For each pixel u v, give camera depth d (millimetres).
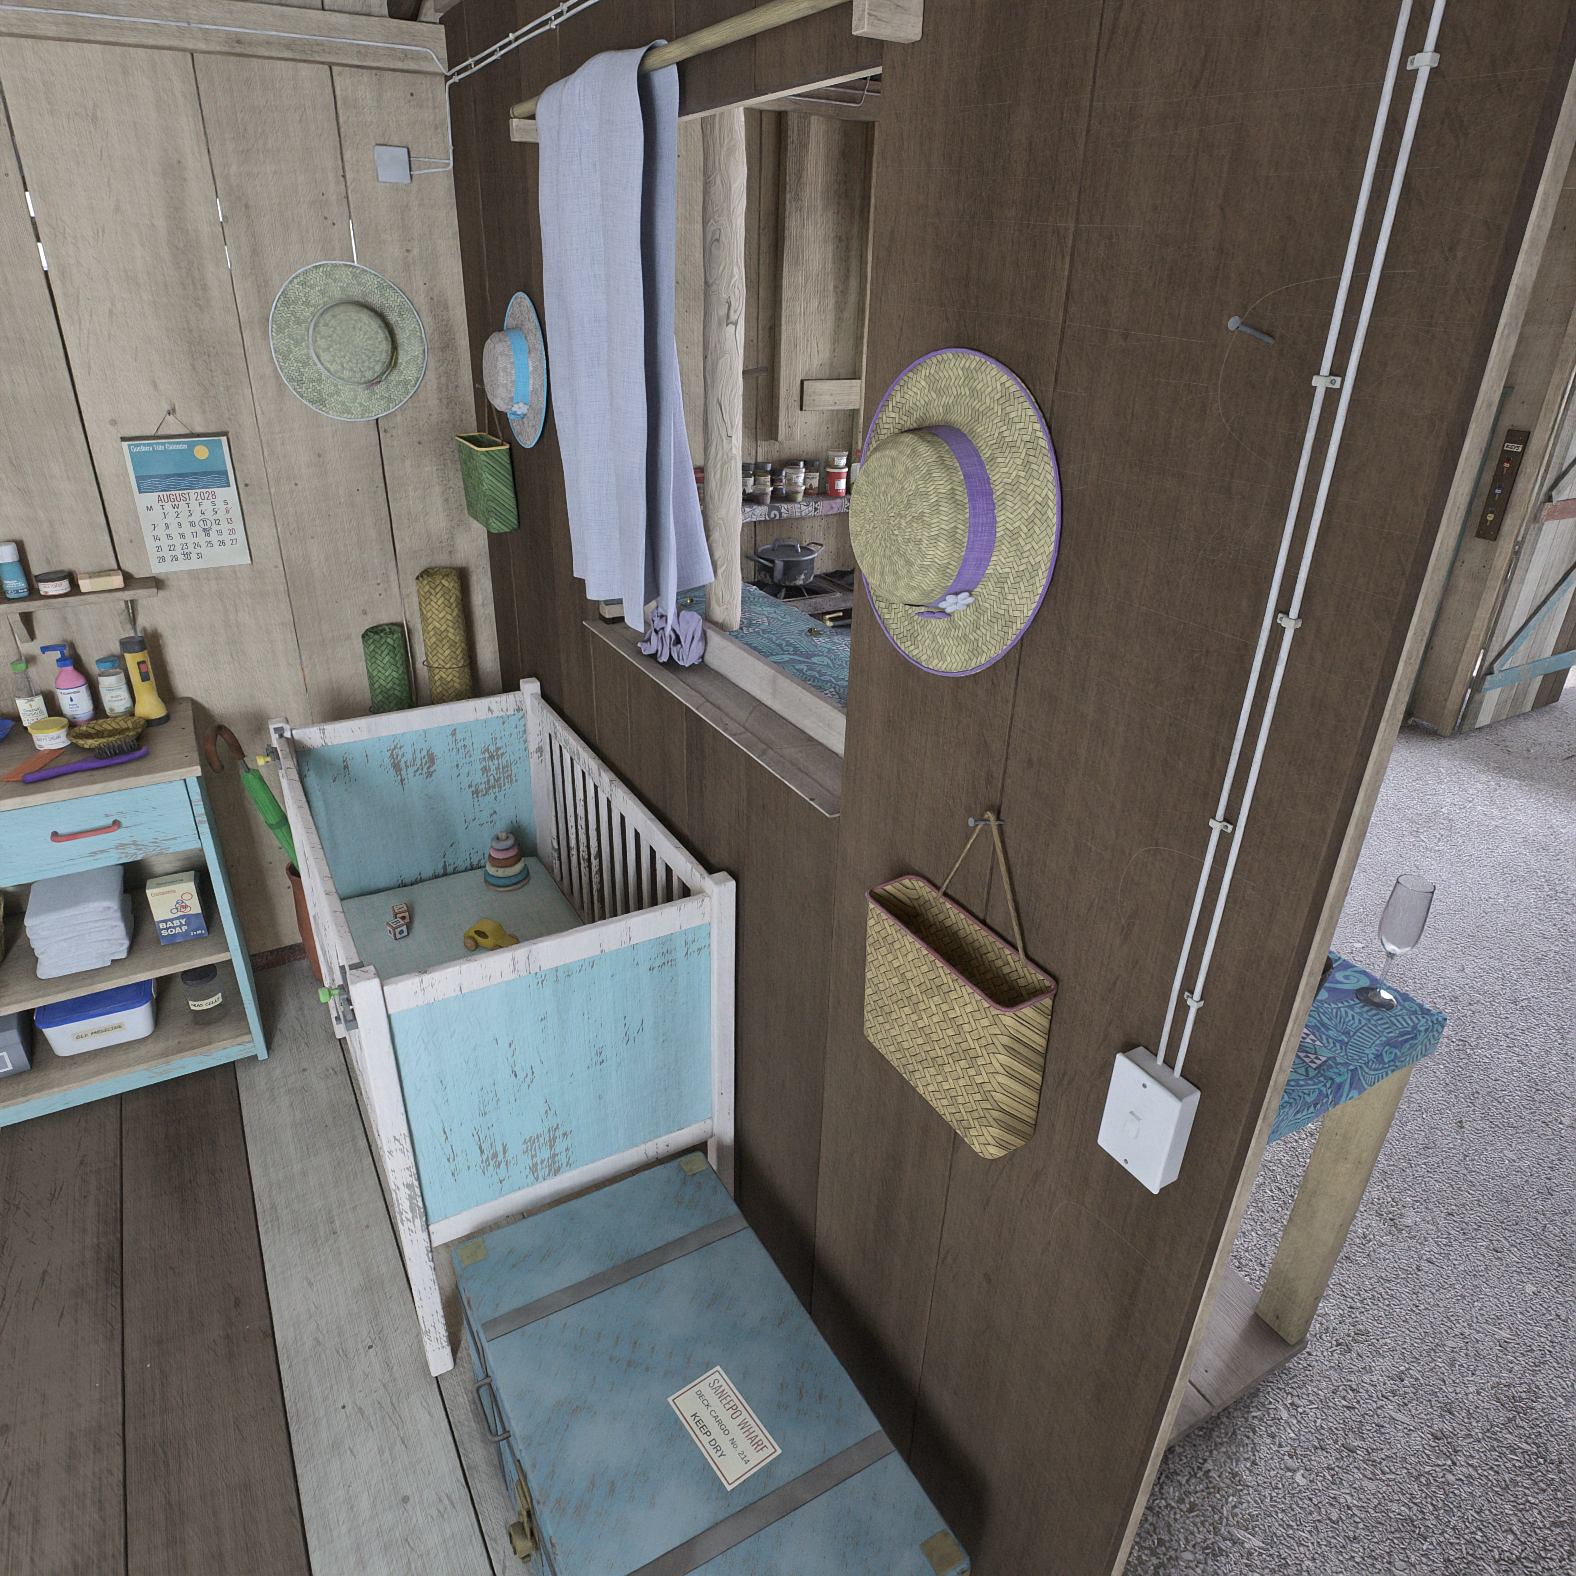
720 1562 1279
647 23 1469
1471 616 4598
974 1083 1140
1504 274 623
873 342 1164
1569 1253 2186
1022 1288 1289
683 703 1860
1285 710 804
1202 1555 1644
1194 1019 944
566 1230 1726
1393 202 649
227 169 2232
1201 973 920
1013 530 1012
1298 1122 1437
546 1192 1852
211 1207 2211
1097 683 973
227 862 2841
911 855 1311
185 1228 2159
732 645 1899
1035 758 1070
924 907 1285
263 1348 1923
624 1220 1748
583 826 2444
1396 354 676
